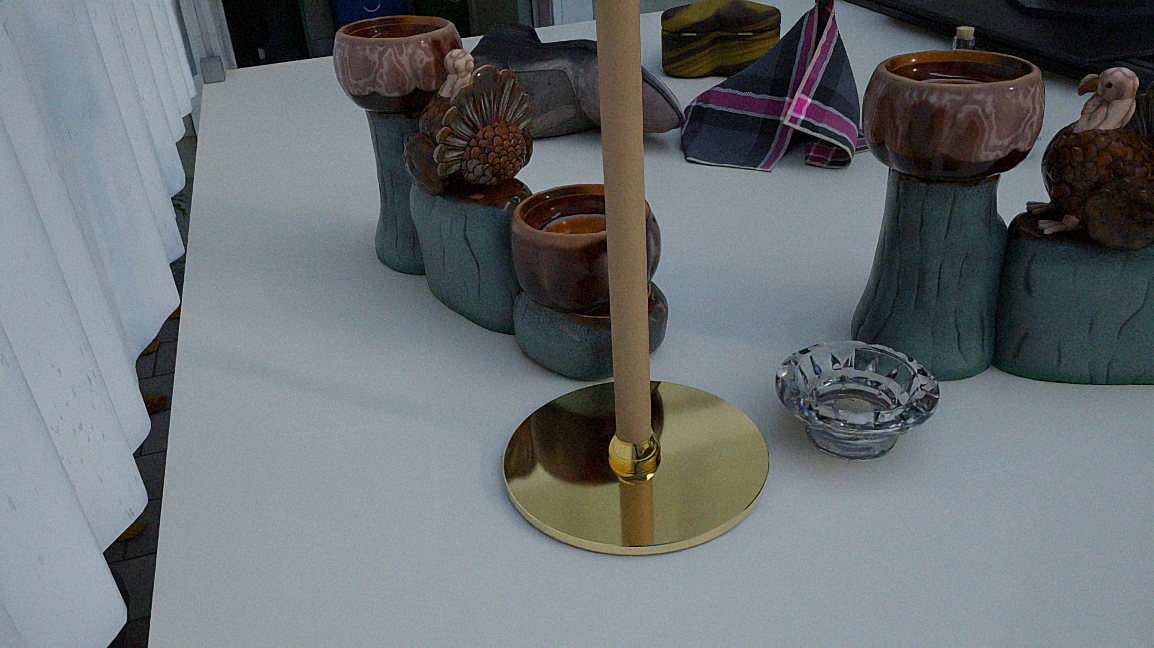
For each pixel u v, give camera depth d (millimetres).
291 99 1173
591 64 928
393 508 502
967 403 551
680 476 499
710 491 487
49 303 437
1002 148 493
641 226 445
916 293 557
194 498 520
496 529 483
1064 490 482
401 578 458
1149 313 529
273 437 564
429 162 619
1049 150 529
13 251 414
